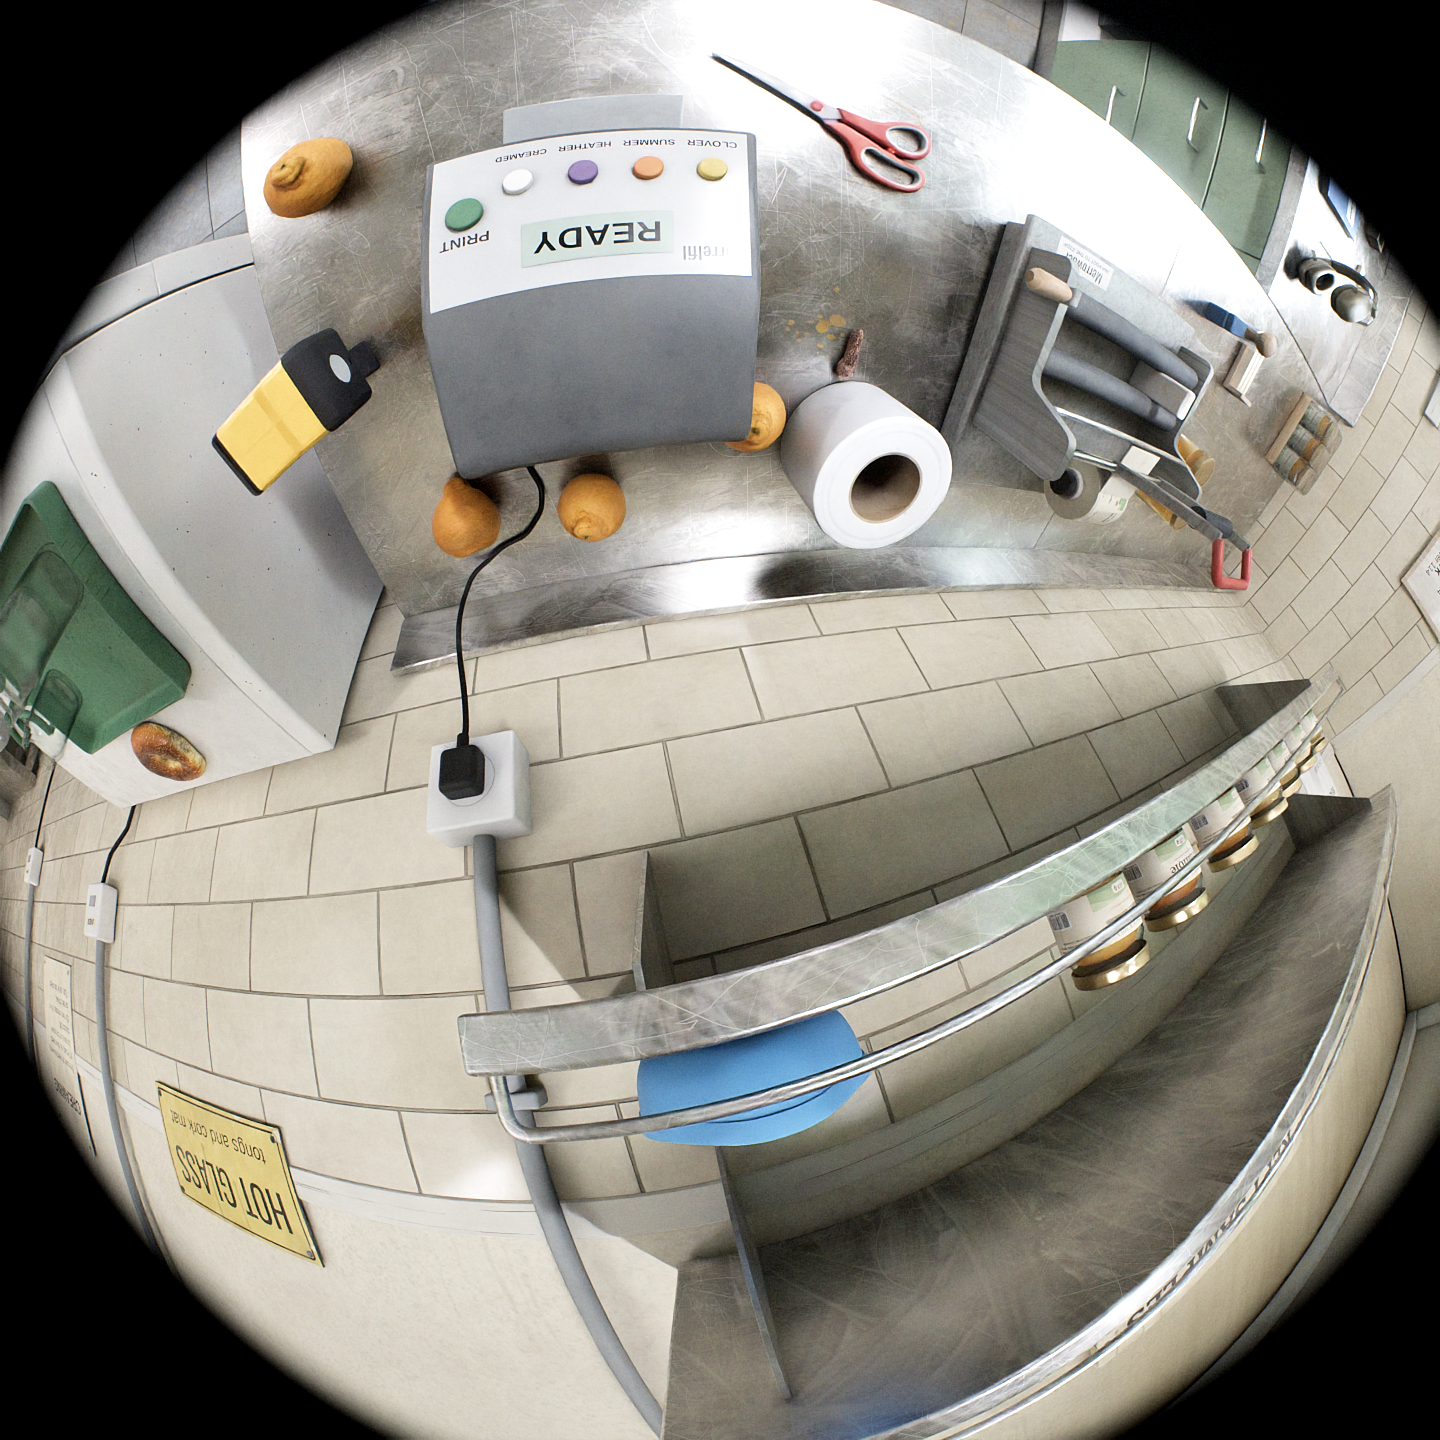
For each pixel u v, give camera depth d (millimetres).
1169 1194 89
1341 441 324
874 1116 265
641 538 489
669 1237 202
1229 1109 115
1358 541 386
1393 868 342
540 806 376
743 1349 88
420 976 282
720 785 405
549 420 219
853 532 432
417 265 167
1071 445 287
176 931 213
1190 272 204
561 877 346
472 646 442
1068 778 443
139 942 176
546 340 179
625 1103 258
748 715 446
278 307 122
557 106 84
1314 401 316
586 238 142
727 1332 104
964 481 458
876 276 278
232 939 241
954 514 568
